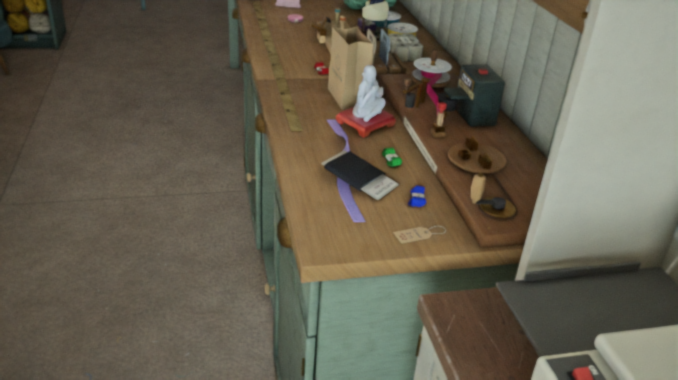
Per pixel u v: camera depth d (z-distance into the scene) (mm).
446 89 1519
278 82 1725
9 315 2161
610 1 806
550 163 945
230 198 2842
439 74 1660
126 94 3664
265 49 1930
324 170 1356
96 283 2322
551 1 1394
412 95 1497
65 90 3654
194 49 4321
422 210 1253
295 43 1990
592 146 927
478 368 920
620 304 952
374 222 1208
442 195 1304
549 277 988
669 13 833
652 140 945
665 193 1011
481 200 1198
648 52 859
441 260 1142
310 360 1244
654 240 1065
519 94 1575
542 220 987
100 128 3304
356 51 1556
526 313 922
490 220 1186
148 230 2607
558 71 1398
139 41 4378
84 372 1981
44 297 2244
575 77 869
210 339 2130
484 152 1380
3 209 2661
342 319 1185
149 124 3376
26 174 2895
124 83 3788
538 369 711
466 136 1395
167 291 2311
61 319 2161
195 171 3013
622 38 839
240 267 2450
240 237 2608
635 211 1019
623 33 835
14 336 2084
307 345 1220
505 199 1235
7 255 2419
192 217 2703
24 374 1959
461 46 1905
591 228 1019
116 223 2632
